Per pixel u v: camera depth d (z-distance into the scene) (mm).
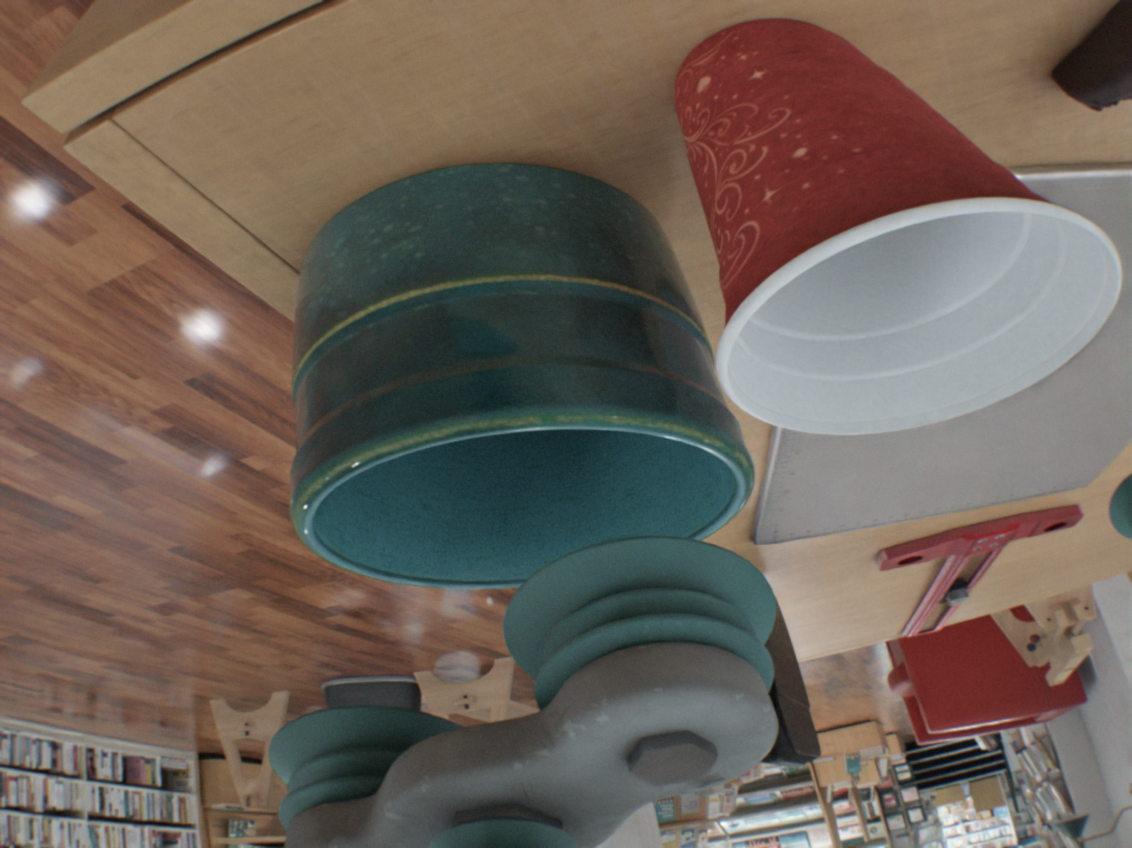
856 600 700
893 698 6525
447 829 87
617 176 248
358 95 209
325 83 203
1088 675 3233
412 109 216
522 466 284
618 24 198
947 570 631
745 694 85
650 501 259
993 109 233
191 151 216
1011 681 3151
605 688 86
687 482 247
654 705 83
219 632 2873
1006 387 184
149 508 1973
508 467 284
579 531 267
